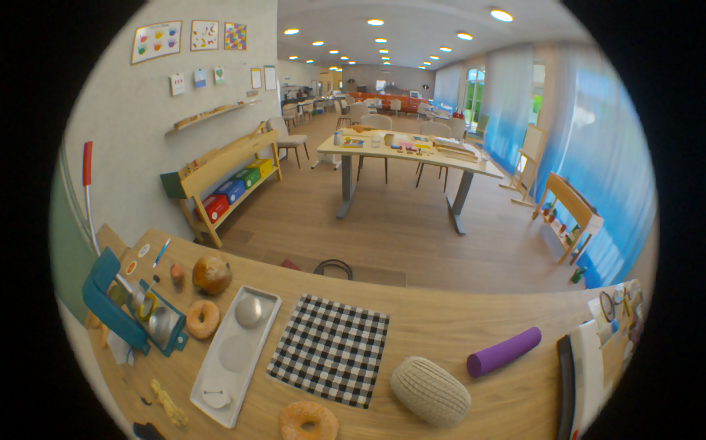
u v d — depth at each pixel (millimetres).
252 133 2064
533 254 1536
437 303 335
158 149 965
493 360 197
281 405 193
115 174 559
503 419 133
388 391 219
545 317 261
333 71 14222
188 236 1524
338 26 3298
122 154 584
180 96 981
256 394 199
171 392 141
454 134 3685
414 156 1351
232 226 1870
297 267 1460
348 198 2151
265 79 2134
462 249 1639
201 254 415
